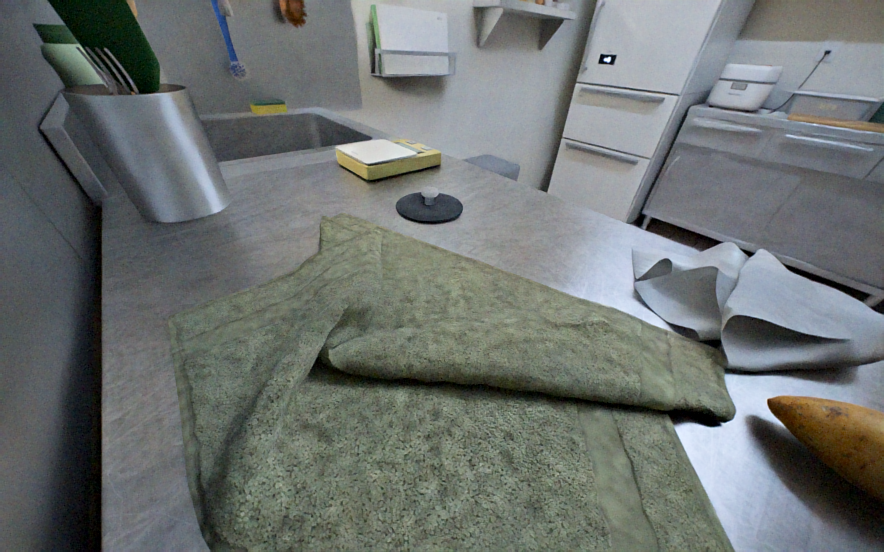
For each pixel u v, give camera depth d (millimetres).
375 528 159
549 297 314
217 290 303
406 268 342
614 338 256
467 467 184
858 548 166
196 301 290
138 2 745
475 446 194
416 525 161
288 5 876
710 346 272
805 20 1593
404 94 1324
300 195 493
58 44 408
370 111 1259
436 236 411
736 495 183
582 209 506
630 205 1948
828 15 1537
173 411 206
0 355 170
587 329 261
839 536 170
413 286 318
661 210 2051
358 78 1165
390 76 1154
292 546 151
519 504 170
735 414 215
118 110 323
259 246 370
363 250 329
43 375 193
